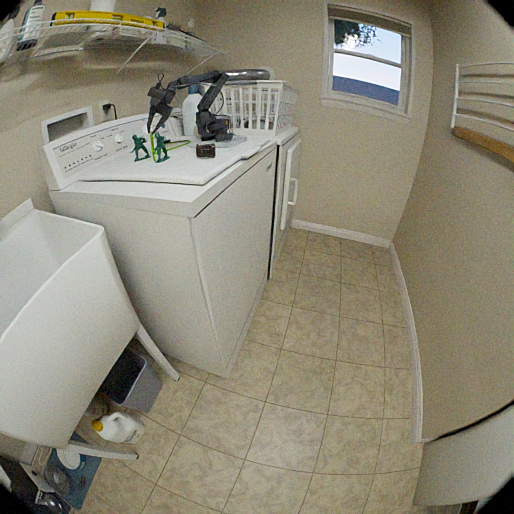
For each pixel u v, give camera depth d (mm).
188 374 938
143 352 1004
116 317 468
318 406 814
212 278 514
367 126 1272
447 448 350
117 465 480
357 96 1207
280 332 1155
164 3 603
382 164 1402
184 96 1274
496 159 421
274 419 774
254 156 622
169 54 936
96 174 485
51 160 422
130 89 820
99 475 394
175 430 700
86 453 294
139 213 408
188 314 597
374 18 683
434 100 874
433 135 990
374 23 716
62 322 297
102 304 413
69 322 316
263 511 401
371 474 482
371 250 1760
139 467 508
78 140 503
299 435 706
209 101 531
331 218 1838
